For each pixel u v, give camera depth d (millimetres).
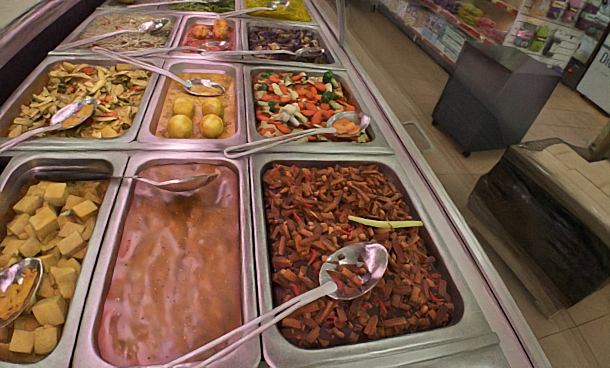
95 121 544
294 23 1067
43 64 625
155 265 362
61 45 689
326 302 352
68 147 455
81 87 581
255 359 298
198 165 499
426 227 470
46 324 299
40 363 249
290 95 692
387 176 574
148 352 294
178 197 445
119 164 454
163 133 558
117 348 289
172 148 495
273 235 424
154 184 419
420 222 460
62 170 454
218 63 748
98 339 288
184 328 319
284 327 344
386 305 366
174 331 317
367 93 955
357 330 344
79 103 537
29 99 564
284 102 659
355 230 434
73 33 759
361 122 634
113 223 379
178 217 418
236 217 437
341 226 436
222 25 945
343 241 417
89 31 790
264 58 853
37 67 617
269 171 515
